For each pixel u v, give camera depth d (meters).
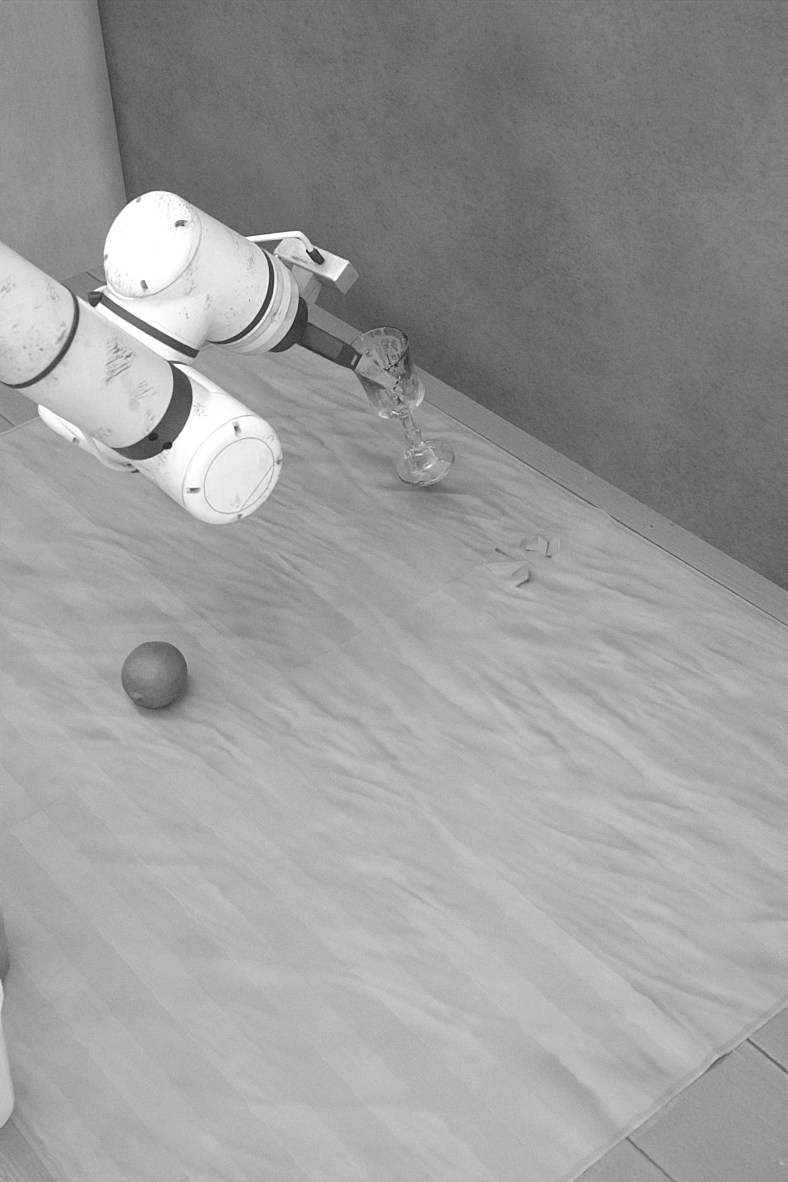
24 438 1.963
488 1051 1.274
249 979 1.334
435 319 2.141
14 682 1.624
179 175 2.482
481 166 1.933
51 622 1.694
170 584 1.735
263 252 1.484
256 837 1.454
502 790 1.489
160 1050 1.283
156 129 2.474
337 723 1.564
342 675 1.617
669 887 1.395
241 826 1.465
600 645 1.640
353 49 2.020
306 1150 1.212
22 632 1.683
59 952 1.361
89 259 2.653
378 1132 1.221
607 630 1.657
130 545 1.791
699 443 1.856
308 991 1.323
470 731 1.550
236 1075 1.264
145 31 2.373
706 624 1.660
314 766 1.520
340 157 2.142
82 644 1.665
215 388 1.371
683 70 1.630
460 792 1.489
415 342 2.199
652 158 1.715
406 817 1.467
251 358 2.090
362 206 2.153
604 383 1.937
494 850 1.434
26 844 1.456
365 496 1.849
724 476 1.849
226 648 1.653
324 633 1.667
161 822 1.471
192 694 1.602
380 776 1.507
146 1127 1.231
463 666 1.622
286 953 1.353
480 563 1.748
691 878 1.402
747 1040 1.275
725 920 1.366
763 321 1.698
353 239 2.203
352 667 1.626
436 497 1.844
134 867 1.431
